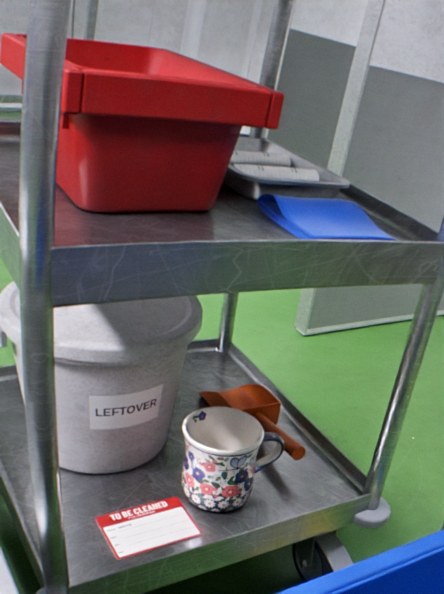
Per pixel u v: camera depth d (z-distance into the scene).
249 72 3.023
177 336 0.704
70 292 0.440
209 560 0.727
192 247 0.488
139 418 0.745
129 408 0.722
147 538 0.711
